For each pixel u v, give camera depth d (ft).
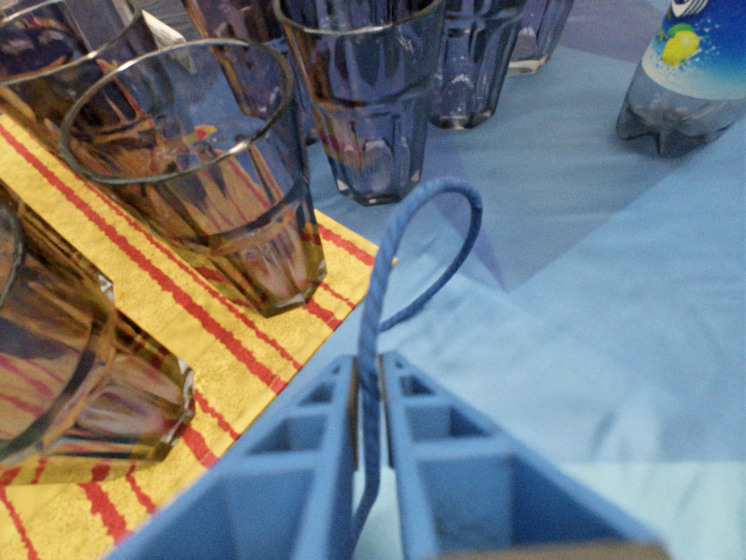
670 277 0.700
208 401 0.650
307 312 0.724
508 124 0.977
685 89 0.729
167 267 0.820
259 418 0.638
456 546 0.166
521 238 0.781
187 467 0.596
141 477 0.595
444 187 0.372
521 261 0.751
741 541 0.490
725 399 0.581
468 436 0.189
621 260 0.729
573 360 0.637
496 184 0.869
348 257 0.784
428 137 0.982
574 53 1.117
